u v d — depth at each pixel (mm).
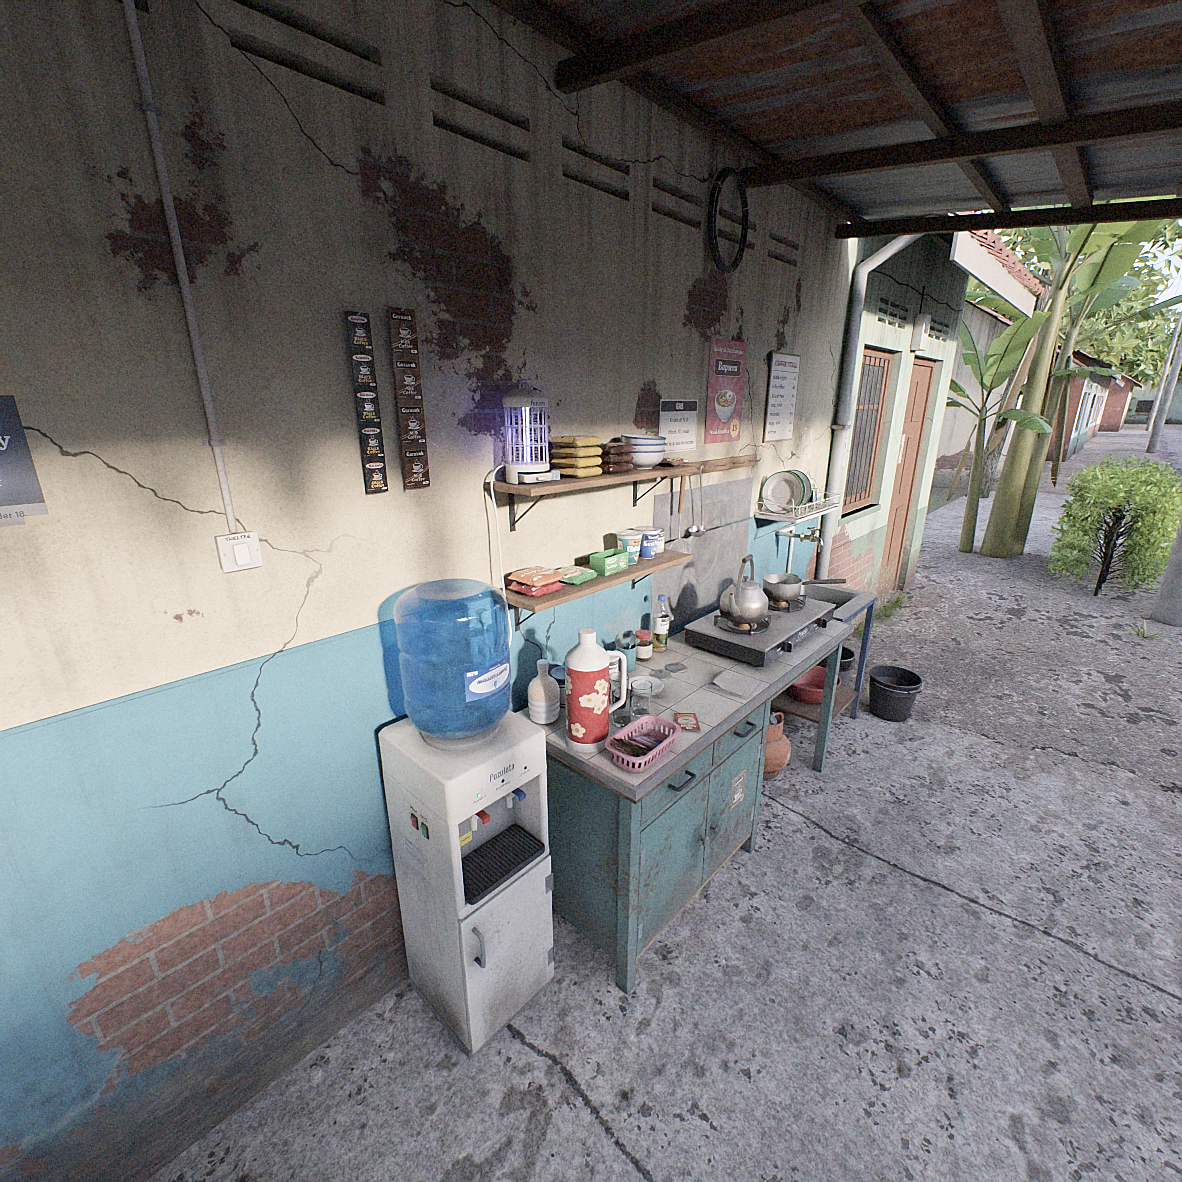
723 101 1780
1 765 1001
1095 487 5173
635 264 1904
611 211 1777
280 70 1089
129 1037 1248
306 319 1212
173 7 963
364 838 1587
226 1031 1409
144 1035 1270
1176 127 1450
